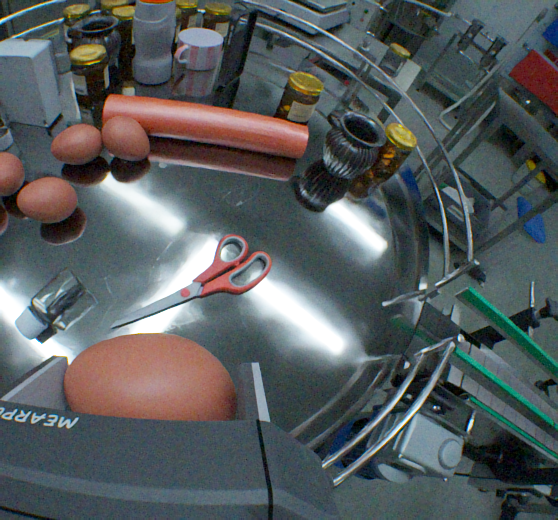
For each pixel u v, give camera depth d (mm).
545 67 947
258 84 602
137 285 362
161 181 434
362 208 520
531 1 1882
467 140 2588
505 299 1788
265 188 479
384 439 273
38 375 101
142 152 416
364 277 459
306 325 401
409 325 445
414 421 406
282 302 406
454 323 472
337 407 365
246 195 464
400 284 473
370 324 428
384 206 538
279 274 422
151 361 114
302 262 440
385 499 1083
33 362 288
